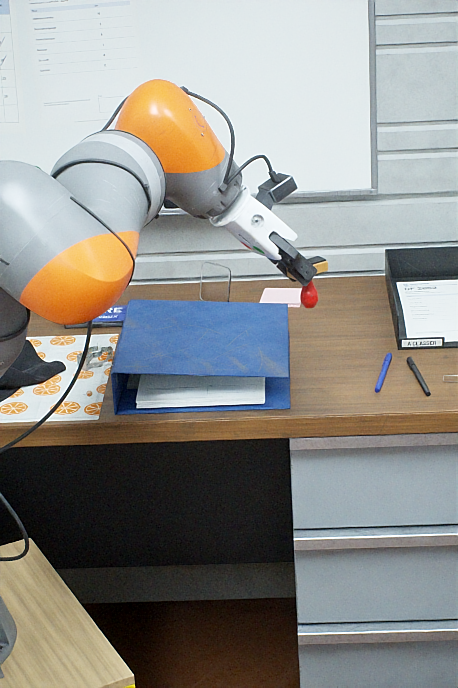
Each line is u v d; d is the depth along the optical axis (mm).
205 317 2697
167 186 2112
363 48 2854
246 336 2622
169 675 3107
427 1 2826
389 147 2939
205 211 2153
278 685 3056
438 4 2828
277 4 2827
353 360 2660
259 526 3221
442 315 2811
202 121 2111
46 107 2917
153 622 3286
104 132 1962
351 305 2893
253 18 2838
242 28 2846
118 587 3350
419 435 2490
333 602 2652
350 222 3001
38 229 1729
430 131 2924
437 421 2468
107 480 3188
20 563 2408
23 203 1733
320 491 2566
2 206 1730
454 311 2826
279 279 3039
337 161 2942
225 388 2538
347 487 2561
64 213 1747
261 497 3193
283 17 2836
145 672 3121
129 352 2551
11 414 2531
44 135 2939
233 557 3253
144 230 3020
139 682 3090
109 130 1984
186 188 2119
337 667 2705
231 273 3051
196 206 2146
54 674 2130
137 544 3247
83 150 1911
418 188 2969
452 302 2867
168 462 3167
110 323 2854
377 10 2836
